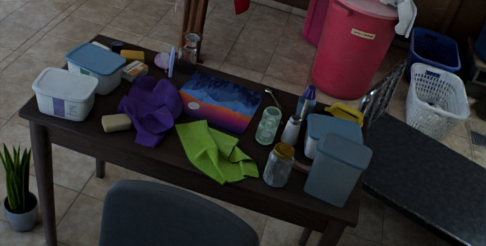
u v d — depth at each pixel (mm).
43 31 3381
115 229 1516
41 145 1718
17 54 3126
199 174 1577
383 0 2959
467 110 3187
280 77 3522
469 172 2662
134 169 1696
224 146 1674
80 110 1604
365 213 2688
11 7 3535
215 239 1450
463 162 2719
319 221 1632
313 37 3919
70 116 1622
